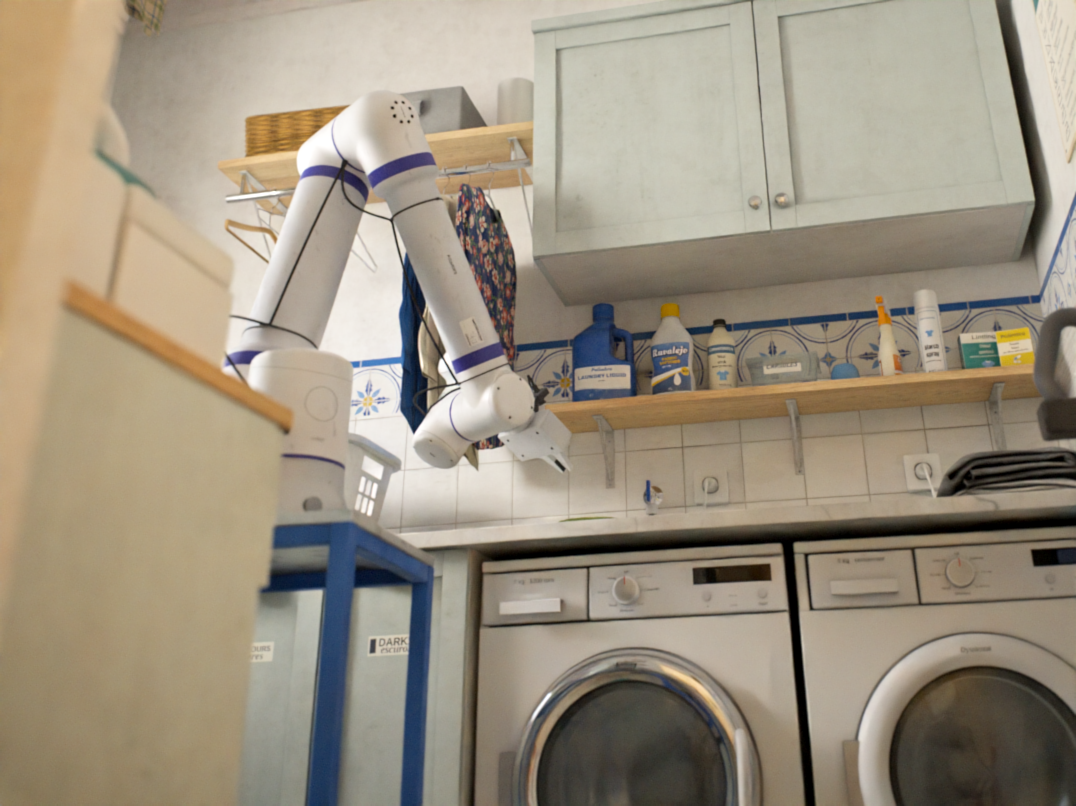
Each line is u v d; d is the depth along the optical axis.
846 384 2.562
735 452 2.753
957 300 2.809
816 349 2.820
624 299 2.973
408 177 2.009
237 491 0.974
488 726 2.063
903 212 2.561
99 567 0.784
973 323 2.769
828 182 2.640
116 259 0.957
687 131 2.776
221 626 0.927
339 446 1.683
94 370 0.802
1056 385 1.577
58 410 0.760
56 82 0.597
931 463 2.615
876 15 2.805
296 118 3.110
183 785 0.850
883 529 2.128
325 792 1.313
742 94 2.779
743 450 2.751
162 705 0.837
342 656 1.384
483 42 3.453
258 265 3.275
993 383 2.555
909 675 1.914
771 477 2.710
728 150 2.730
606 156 2.794
